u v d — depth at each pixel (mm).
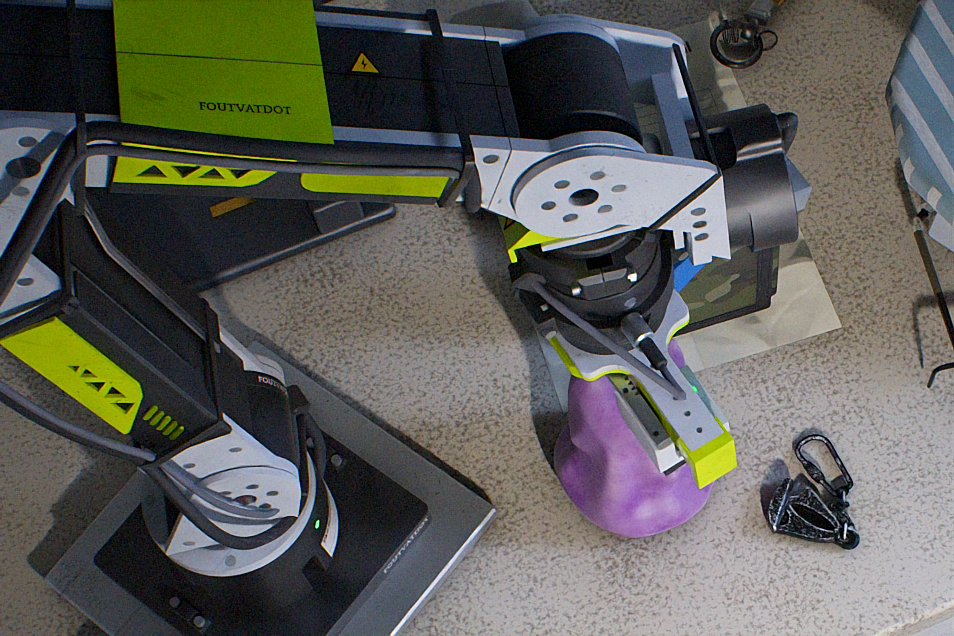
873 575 938
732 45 1081
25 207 541
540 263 687
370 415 971
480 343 991
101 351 640
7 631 914
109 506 933
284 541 839
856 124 1058
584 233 651
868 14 1094
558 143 605
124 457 707
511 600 928
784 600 931
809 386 984
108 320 632
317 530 870
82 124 504
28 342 617
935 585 936
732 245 703
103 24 543
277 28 571
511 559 937
